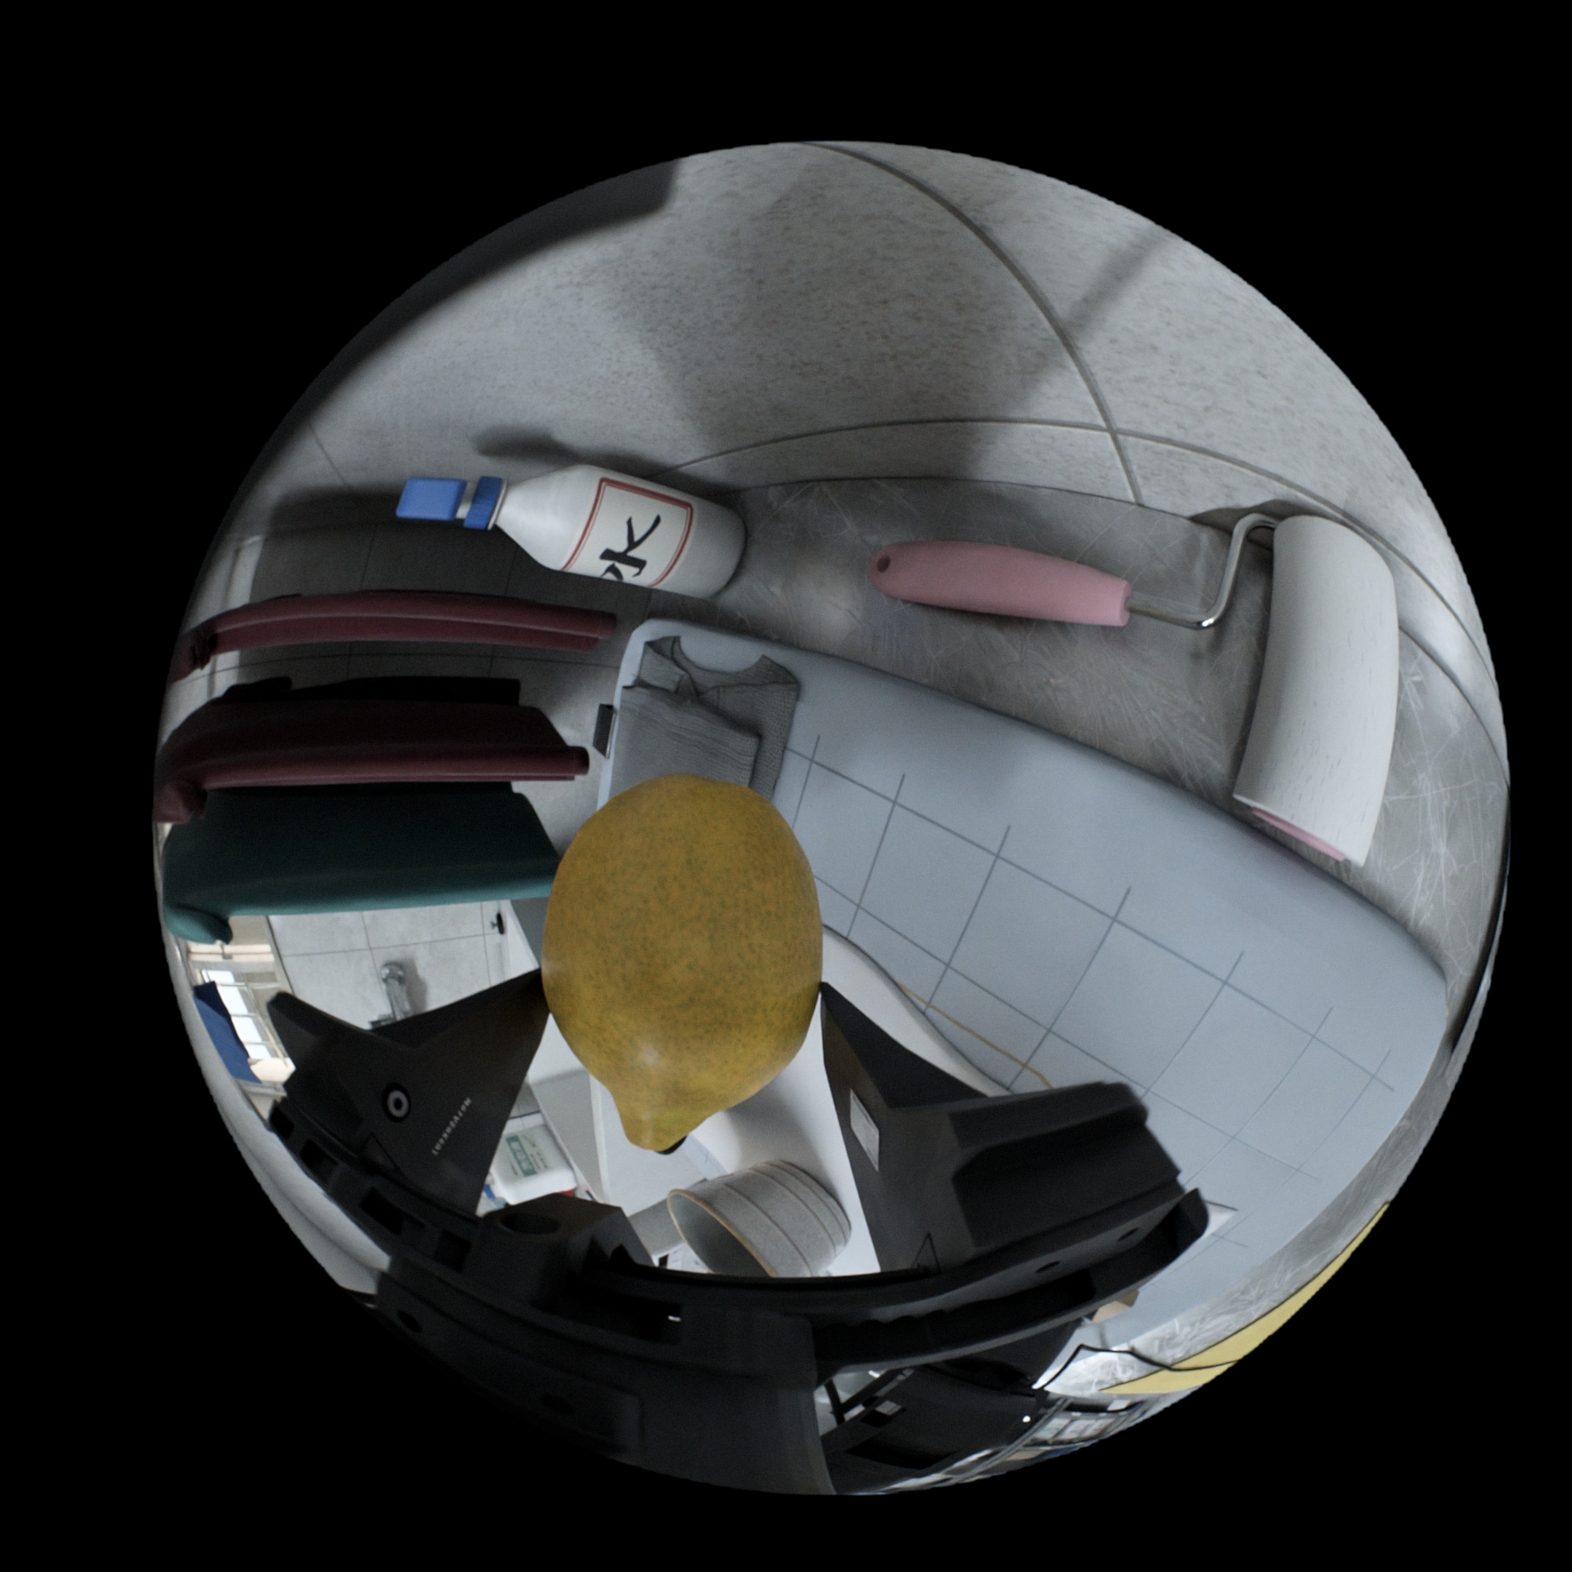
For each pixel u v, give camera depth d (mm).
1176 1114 124
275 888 205
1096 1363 112
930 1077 75
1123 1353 98
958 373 104
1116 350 59
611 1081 91
